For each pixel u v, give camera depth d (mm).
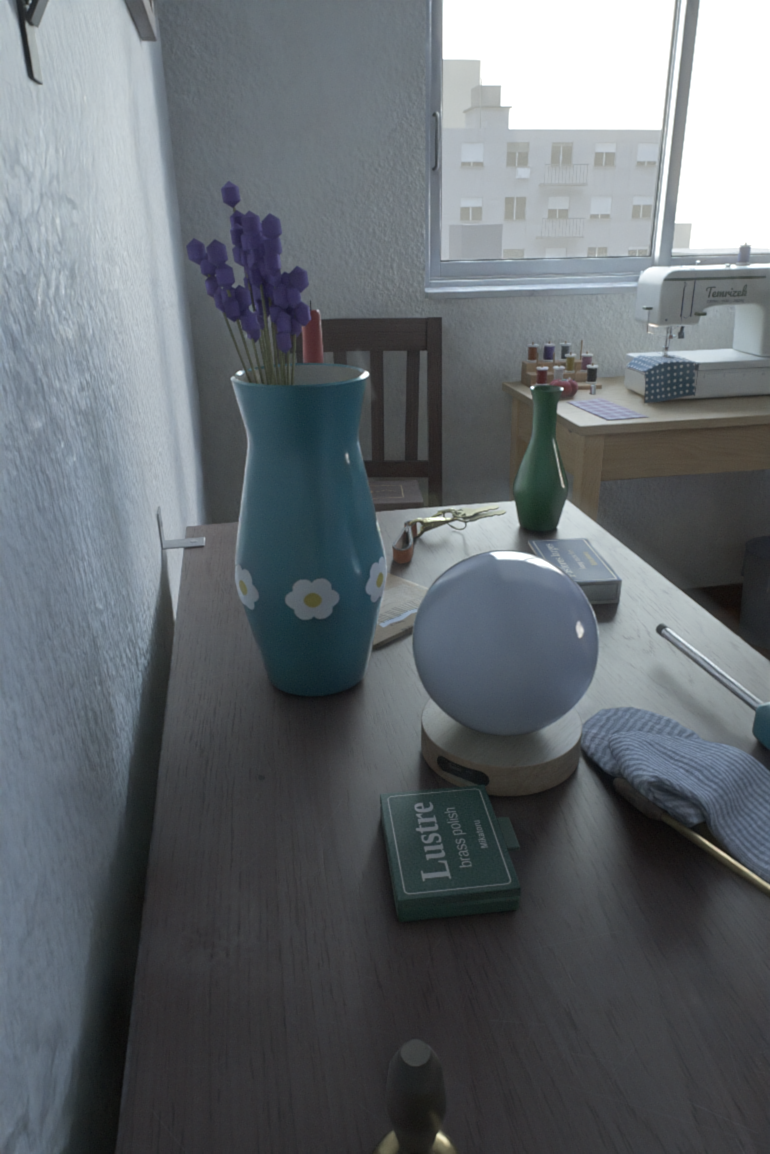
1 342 328
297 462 512
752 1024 343
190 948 383
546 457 855
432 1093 218
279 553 527
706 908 401
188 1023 347
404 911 392
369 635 579
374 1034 341
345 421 514
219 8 1747
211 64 1783
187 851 442
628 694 582
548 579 459
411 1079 217
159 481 898
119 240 737
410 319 1962
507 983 363
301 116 1855
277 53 1799
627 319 2184
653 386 1844
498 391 2194
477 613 446
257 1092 319
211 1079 324
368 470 2075
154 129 1319
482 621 444
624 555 822
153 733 669
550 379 2057
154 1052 335
